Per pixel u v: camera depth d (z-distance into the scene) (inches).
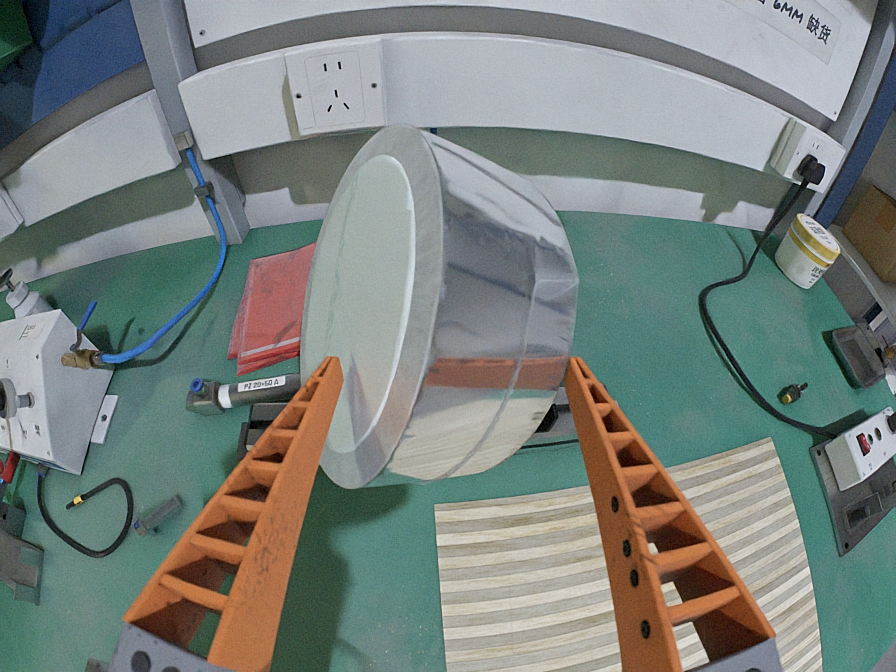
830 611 5.70
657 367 12.89
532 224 3.81
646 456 2.77
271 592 2.15
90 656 5.10
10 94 6.47
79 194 11.88
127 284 16.01
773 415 11.26
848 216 18.70
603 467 2.88
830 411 11.03
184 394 11.98
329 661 7.02
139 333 13.81
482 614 8.01
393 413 3.41
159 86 9.77
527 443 10.05
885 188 15.11
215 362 12.93
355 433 4.15
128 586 7.26
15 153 9.99
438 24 11.67
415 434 3.31
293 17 9.74
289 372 12.74
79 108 10.25
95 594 6.68
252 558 2.01
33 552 6.32
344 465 4.43
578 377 3.77
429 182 3.30
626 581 2.10
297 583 8.38
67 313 14.77
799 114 12.82
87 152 10.36
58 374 8.84
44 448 7.85
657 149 16.65
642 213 20.44
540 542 9.24
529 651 7.27
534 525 9.57
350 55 9.43
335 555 8.99
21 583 5.27
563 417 10.04
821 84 9.79
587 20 11.28
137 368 12.61
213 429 11.19
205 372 12.63
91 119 10.17
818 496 8.77
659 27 10.15
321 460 5.32
